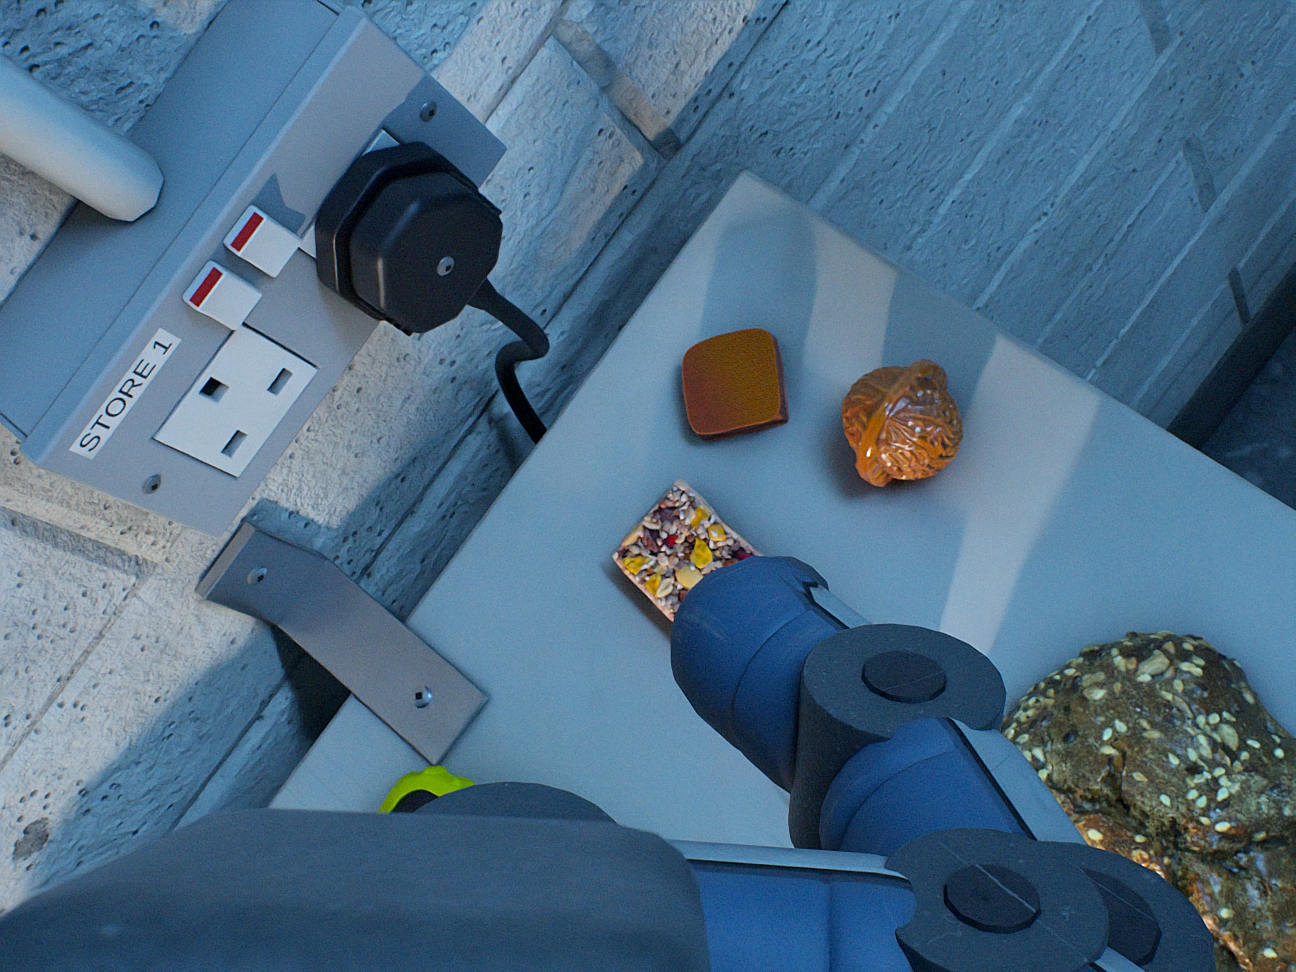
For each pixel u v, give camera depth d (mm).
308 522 710
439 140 569
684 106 738
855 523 650
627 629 671
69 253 540
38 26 502
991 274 1040
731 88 759
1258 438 1525
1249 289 1390
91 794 706
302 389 587
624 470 686
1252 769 562
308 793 700
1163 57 1048
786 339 676
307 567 712
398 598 784
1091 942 138
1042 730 579
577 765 665
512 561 694
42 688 651
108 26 518
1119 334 1247
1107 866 159
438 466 752
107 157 511
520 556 693
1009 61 915
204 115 534
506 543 696
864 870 143
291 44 529
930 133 897
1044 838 163
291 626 717
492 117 660
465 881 51
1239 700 578
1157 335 1299
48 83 514
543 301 741
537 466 700
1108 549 618
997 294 1061
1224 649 597
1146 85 1050
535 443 760
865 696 180
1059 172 1030
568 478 694
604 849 59
